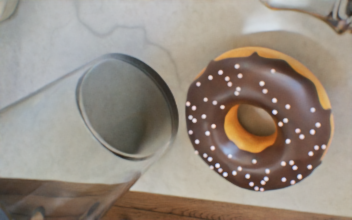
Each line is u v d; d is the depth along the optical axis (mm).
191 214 1700
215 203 1624
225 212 1621
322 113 281
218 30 322
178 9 329
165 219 1775
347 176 325
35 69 421
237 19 312
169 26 338
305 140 284
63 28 385
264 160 306
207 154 322
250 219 1583
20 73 433
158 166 404
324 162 329
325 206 344
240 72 284
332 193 336
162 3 333
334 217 1426
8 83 447
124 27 357
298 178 305
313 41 295
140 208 1813
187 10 326
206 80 300
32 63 420
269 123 335
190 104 315
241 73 283
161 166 402
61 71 408
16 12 402
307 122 279
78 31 379
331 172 329
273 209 1520
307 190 345
